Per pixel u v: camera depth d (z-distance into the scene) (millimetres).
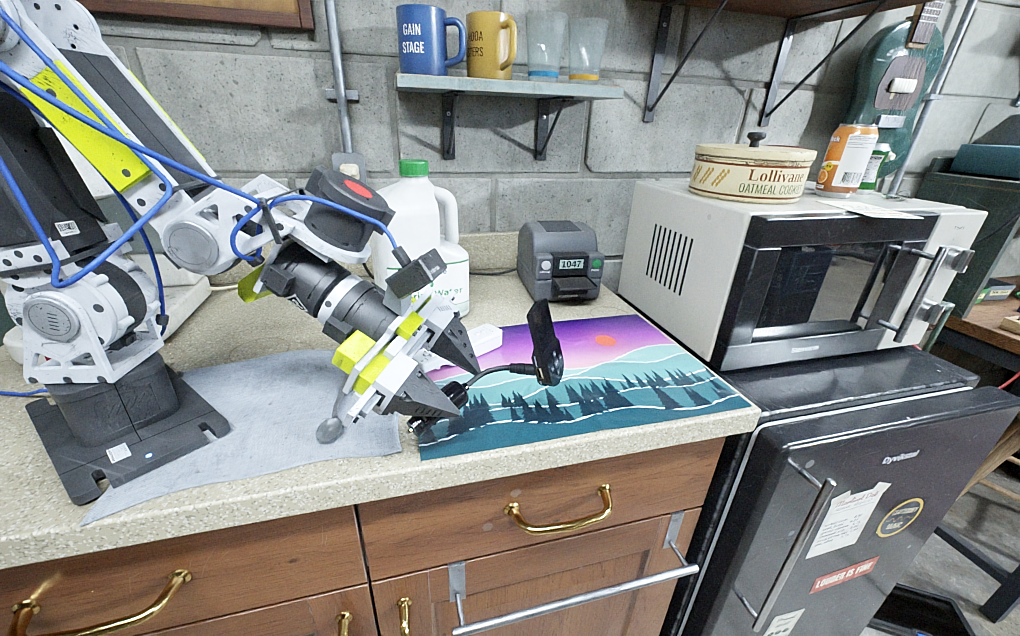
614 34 847
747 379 701
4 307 828
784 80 986
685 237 747
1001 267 1516
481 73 714
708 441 570
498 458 446
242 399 511
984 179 1091
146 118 347
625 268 954
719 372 719
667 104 938
